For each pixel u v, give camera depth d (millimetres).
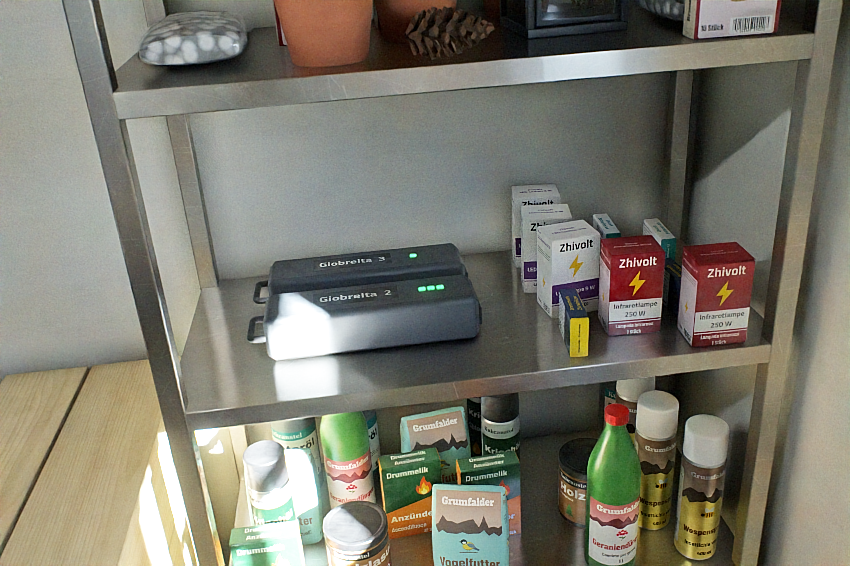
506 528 1232
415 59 930
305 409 1060
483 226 1437
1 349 1426
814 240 1080
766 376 1128
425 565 1331
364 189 1382
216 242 1390
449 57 928
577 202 1440
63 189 1321
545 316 1215
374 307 1127
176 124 1255
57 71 1244
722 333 1104
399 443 1613
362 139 1345
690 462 1237
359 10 903
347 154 1353
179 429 1048
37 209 1330
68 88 1256
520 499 1450
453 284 1172
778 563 1276
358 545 1219
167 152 1316
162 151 1314
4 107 1257
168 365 1007
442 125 1352
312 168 1356
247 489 1337
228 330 1235
